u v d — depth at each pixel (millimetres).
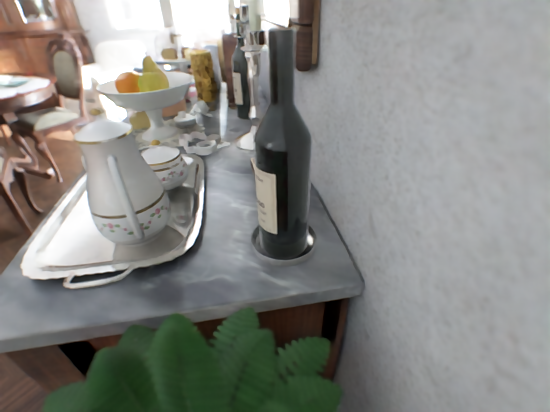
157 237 486
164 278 419
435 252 252
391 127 298
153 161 548
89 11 4122
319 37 482
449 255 234
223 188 616
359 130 374
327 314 464
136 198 417
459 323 232
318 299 407
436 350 266
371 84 328
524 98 159
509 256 180
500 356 195
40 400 1124
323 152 537
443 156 228
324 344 323
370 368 429
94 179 399
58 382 448
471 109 196
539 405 170
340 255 448
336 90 436
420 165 258
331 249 459
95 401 232
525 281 172
